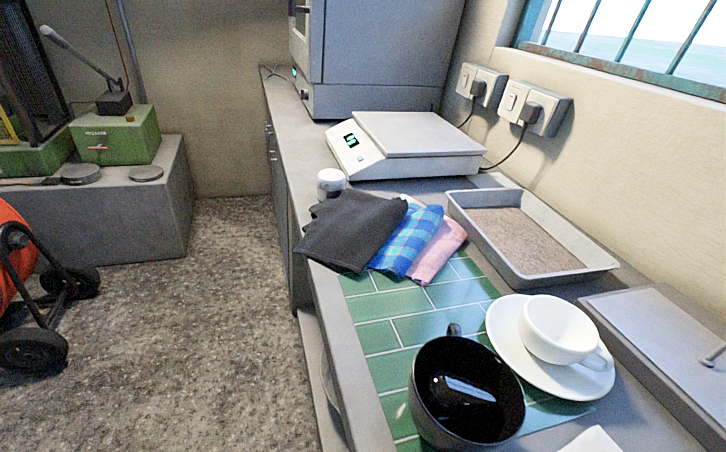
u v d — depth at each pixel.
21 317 1.377
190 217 1.960
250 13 1.692
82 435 1.057
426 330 0.470
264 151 2.142
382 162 0.778
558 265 0.598
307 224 0.636
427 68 1.116
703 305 0.543
